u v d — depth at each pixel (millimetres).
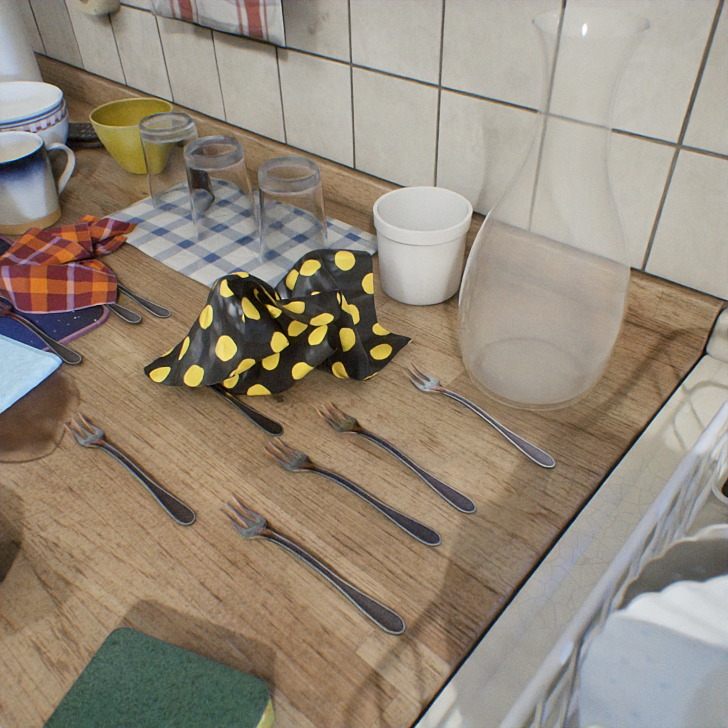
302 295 560
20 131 763
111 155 922
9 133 763
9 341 597
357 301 604
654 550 358
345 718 357
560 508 456
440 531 444
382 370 569
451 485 473
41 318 630
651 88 508
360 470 485
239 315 521
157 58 907
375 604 403
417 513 455
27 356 581
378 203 624
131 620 402
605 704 276
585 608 281
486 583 414
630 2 489
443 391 539
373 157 732
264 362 538
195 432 518
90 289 649
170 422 527
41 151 731
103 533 449
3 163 701
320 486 475
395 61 650
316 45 707
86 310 639
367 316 609
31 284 630
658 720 270
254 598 410
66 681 376
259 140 838
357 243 723
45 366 569
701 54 476
